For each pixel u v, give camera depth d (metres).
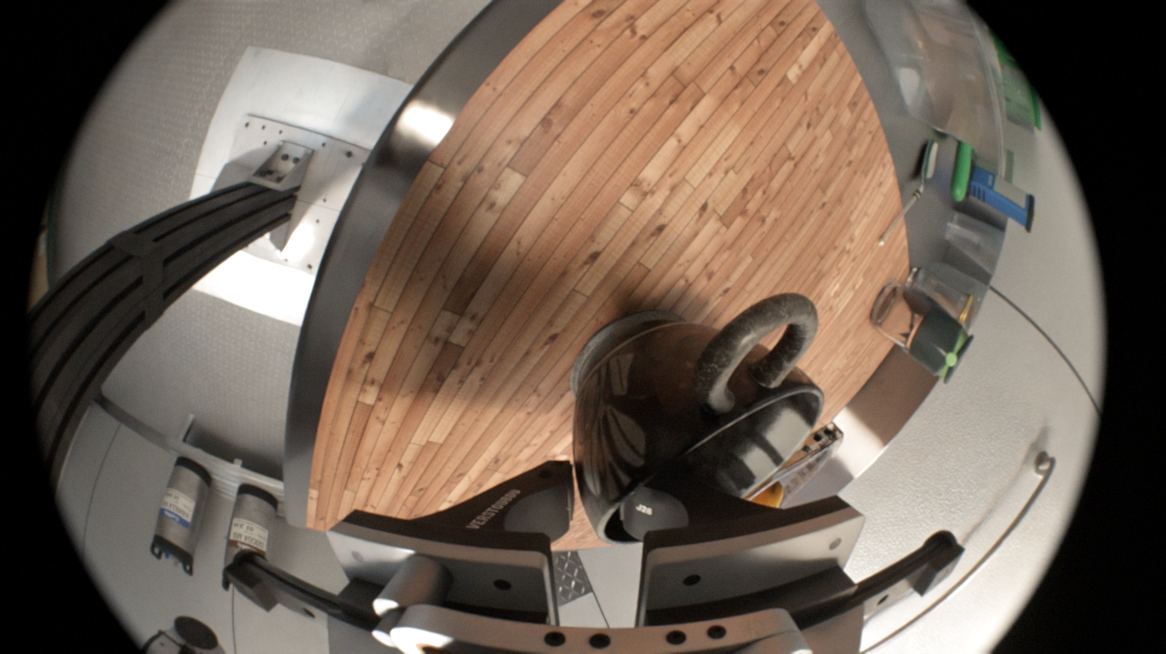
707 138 0.110
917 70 0.089
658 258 0.138
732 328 0.061
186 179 0.447
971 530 0.139
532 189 0.106
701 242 0.139
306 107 0.278
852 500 0.336
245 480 0.921
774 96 0.102
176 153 0.371
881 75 0.096
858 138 0.124
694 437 0.078
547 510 0.091
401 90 0.320
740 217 0.137
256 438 1.057
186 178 0.445
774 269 0.164
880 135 0.125
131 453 0.539
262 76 0.210
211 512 0.804
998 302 0.196
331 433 0.139
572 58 0.080
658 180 0.116
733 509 0.067
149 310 0.103
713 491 0.080
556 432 0.186
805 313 0.060
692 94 0.097
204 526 0.715
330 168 0.342
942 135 0.140
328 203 0.370
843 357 0.272
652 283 0.145
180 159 0.394
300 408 0.127
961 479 0.195
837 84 0.099
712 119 0.105
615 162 0.108
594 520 0.096
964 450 0.208
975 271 0.227
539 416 0.173
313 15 0.348
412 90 0.076
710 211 0.131
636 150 0.107
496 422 0.167
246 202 0.215
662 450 0.081
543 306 0.135
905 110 0.116
